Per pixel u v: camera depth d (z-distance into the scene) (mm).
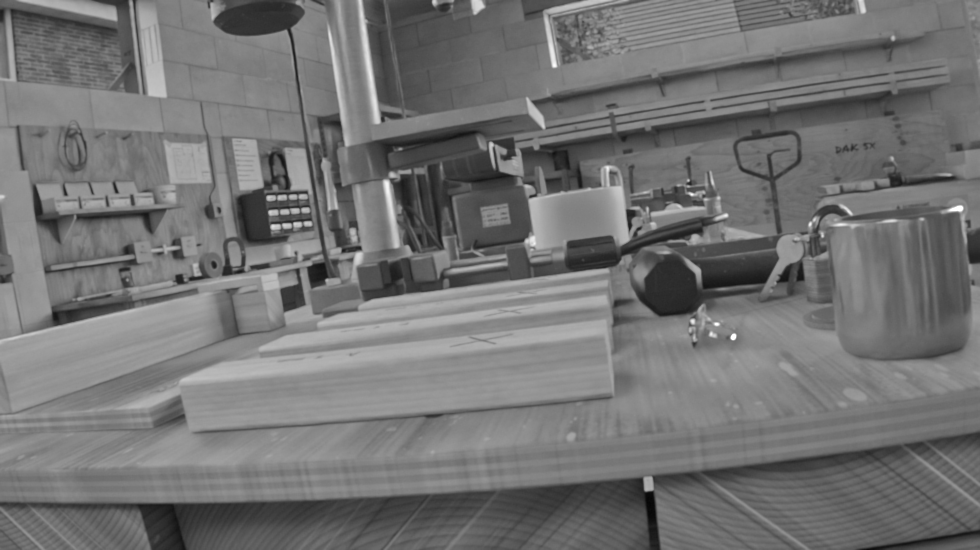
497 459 253
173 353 532
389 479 261
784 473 246
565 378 295
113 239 2933
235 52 3877
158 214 3125
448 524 286
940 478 235
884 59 4345
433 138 865
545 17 5133
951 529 236
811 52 4369
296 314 873
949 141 4268
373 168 868
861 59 4398
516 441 255
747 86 4684
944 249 259
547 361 295
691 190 2455
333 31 870
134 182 3079
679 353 355
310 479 267
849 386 251
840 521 244
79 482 289
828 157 4439
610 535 275
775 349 329
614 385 313
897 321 267
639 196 2520
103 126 2953
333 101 4827
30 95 2596
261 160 3988
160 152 3250
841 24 4410
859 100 4416
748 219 4642
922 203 3518
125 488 284
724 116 4488
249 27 912
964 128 4222
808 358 302
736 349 343
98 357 451
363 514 292
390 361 308
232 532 305
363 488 264
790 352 318
